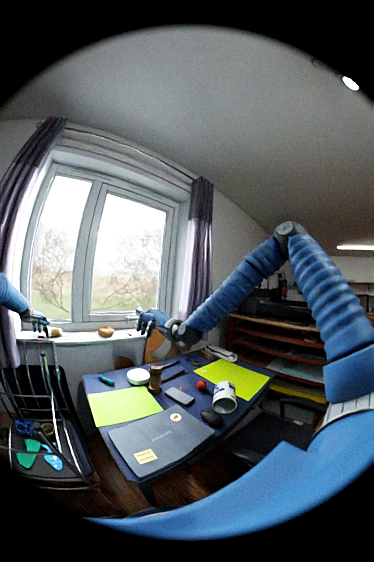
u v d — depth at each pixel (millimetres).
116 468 430
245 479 54
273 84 247
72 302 851
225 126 696
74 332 823
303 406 862
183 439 352
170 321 525
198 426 421
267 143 765
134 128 720
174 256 1405
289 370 1055
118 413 445
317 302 217
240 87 344
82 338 768
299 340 1018
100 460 452
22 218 442
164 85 371
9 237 344
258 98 393
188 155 1055
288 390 993
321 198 1194
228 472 482
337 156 556
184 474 483
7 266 351
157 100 489
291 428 475
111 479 316
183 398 602
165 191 1204
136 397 578
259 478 51
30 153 312
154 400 579
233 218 1804
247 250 2065
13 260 423
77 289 864
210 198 1273
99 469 366
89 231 933
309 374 928
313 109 292
